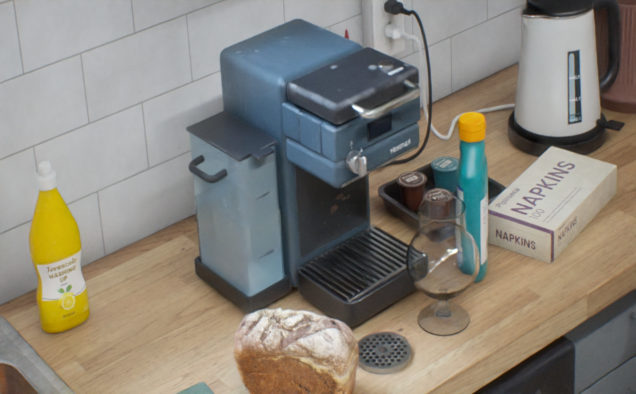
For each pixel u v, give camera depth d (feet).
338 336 5.644
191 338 6.316
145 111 6.947
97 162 6.842
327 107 5.898
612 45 7.725
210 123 6.476
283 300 6.528
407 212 6.944
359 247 6.585
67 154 6.716
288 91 6.114
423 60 7.539
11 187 6.563
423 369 5.956
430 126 7.608
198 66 7.086
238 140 6.292
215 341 6.278
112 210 6.979
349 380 5.681
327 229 6.564
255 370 5.763
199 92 7.135
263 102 6.301
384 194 7.128
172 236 7.150
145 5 6.777
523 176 7.057
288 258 6.498
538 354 6.364
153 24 6.838
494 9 8.421
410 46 8.039
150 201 7.119
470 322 6.237
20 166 6.564
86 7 6.564
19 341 6.390
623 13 7.739
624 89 7.862
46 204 6.230
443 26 8.173
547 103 7.472
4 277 6.672
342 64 6.230
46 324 6.418
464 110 8.161
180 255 6.974
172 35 6.929
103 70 6.721
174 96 7.039
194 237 7.121
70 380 6.109
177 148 7.140
